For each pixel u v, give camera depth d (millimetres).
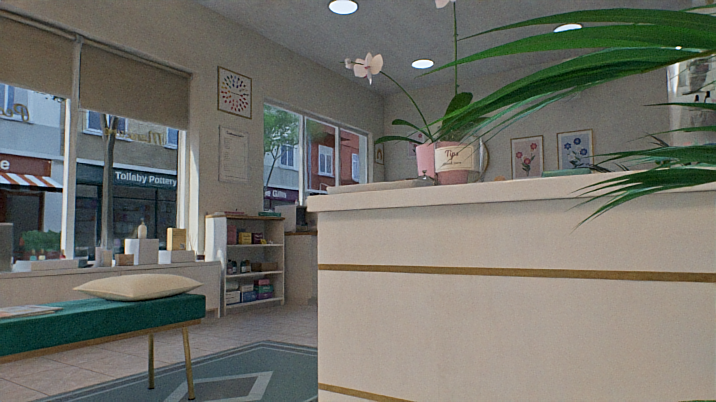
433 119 6960
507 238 690
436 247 751
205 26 4544
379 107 7347
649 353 586
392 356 784
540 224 666
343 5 4546
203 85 4492
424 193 746
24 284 2876
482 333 703
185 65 4329
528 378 664
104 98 3793
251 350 2853
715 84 3073
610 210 618
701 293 561
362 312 821
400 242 787
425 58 5926
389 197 781
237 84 4843
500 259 694
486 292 703
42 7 3331
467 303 718
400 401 770
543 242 662
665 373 576
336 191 883
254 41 5097
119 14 3812
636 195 434
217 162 4592
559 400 640
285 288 5016
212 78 4587
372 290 812
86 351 2900
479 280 710
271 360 2609
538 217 668
